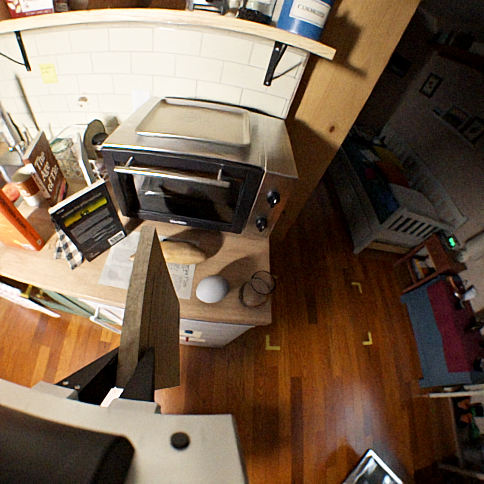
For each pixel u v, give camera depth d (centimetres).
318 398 110.8
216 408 97.2
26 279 36.6
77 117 59.5
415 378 127.4
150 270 16.1
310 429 97.8
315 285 161.5
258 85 56.2
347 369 125.6
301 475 78.9
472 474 57.6
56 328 95.5
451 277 132.0
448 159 166.2
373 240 187.7
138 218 53.1
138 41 42.4
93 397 7.4
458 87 140.9
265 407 102.7
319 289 160.2
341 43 48.7
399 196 165.3
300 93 65.0
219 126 47.3
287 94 58.2
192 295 47.5
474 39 99.9
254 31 28.8
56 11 22.2
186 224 55.1
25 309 93.3
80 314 91.3
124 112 61.1
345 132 76.4
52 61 40.6
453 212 156.9
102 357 10.1
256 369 115.9
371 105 243.8
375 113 252.8
